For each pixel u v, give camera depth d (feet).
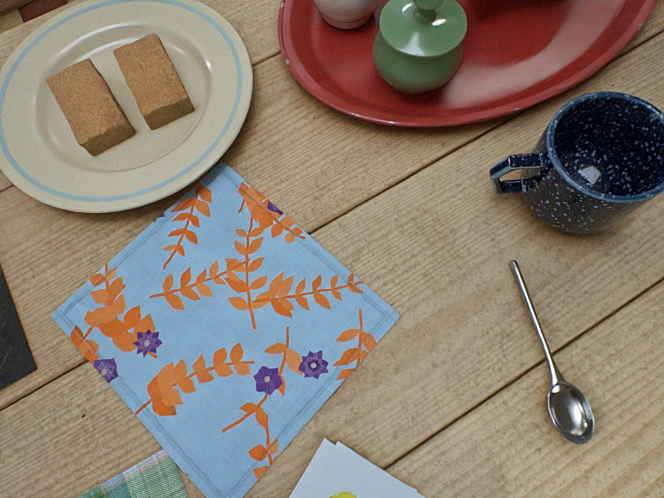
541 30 1.369
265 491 0.973
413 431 1.003
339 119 1.292
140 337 1.093
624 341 1.053
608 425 0.993
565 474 0.964
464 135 1.259
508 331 1.071
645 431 0.986
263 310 1.105
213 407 1.032
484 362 1.048
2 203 1.238
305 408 1.024
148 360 1.074
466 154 1.238
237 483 0.977
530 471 0.968
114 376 1.064
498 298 1.098
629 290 1.094
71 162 1.229
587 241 1.140
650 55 1.329
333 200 1.205
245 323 1.096
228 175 1.238
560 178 0.945
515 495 0.953
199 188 1.227
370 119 1.212
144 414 1.032
